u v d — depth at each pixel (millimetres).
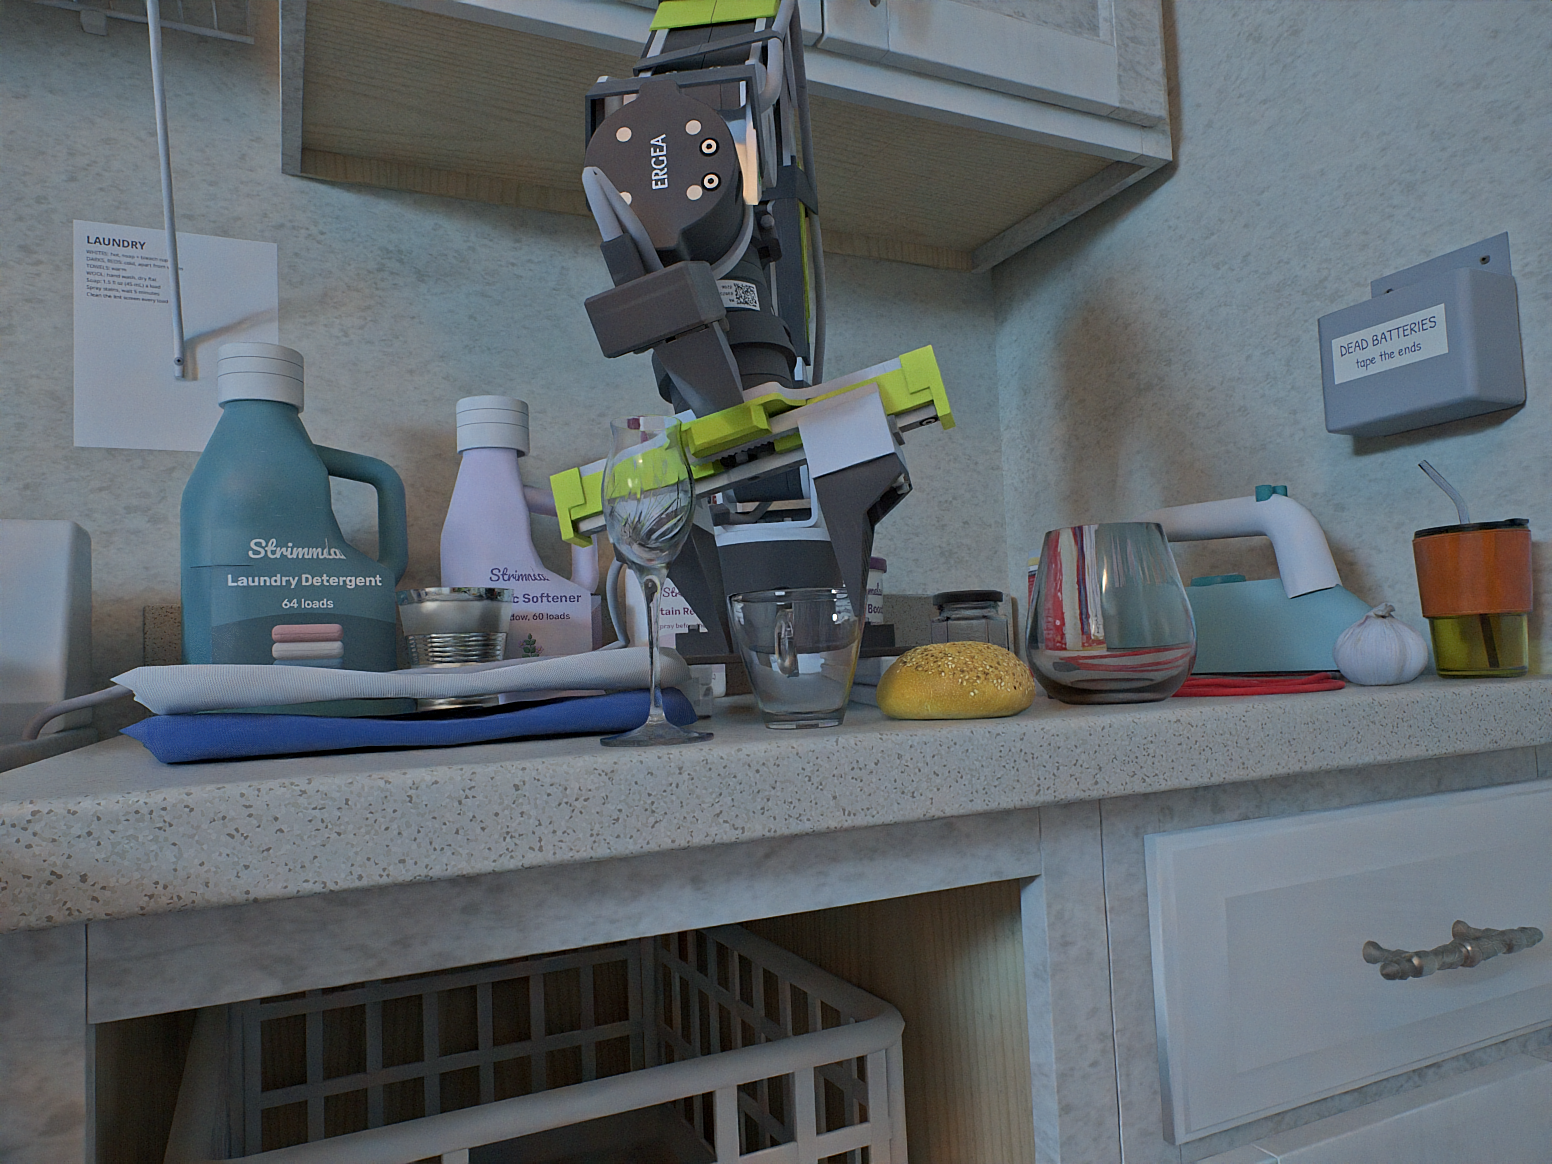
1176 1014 516
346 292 956
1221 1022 518
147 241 890
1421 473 798
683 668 501
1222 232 963
